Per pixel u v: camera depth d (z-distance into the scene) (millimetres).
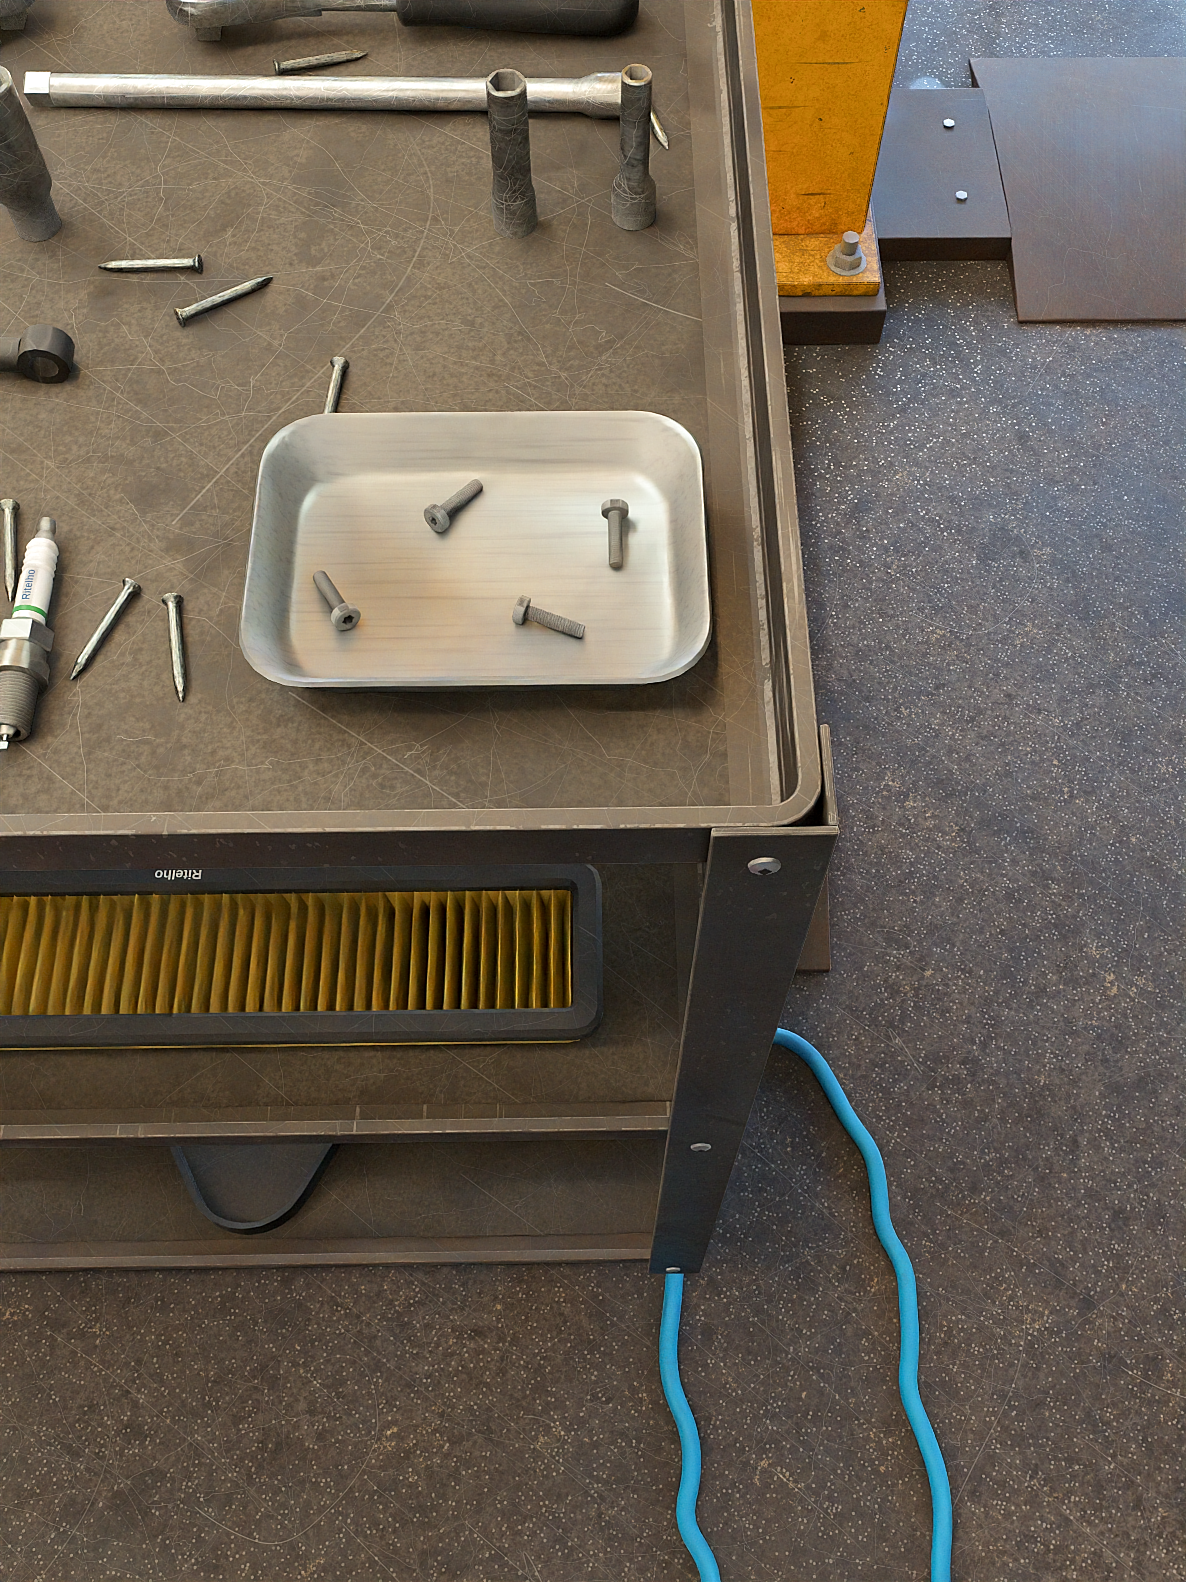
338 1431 1128
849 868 1346
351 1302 1171
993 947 1312
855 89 1456
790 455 496
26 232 583
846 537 1516
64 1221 1067
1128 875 1345
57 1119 762
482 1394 1141
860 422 1586
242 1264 1021
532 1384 1145
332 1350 1155
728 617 508
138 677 495
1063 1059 1265
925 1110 1245
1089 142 1738
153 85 613
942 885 1339
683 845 453
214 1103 766
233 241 588
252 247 586
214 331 566
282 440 508
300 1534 1096
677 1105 677
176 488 531
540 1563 1088
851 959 1306
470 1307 1170
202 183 602
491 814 434
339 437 516
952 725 1415
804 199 1572
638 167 569
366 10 633
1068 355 1631
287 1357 1152
